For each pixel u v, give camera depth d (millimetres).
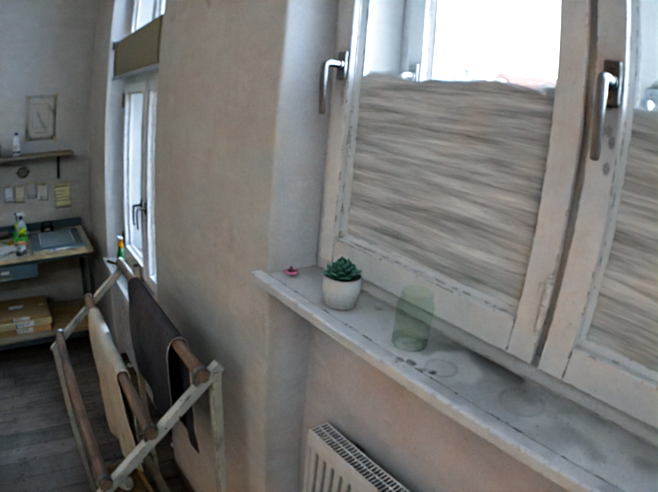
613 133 528
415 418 952
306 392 1305
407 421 974
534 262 670
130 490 1859
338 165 1032
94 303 1685
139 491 1866
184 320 1691
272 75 981
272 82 985
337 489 1056
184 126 1458
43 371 2939
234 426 1443
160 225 1795
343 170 1035
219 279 1352
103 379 1496
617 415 575
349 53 947
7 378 2742
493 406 639
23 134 3033
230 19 1120
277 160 1022
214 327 1441
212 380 1127
